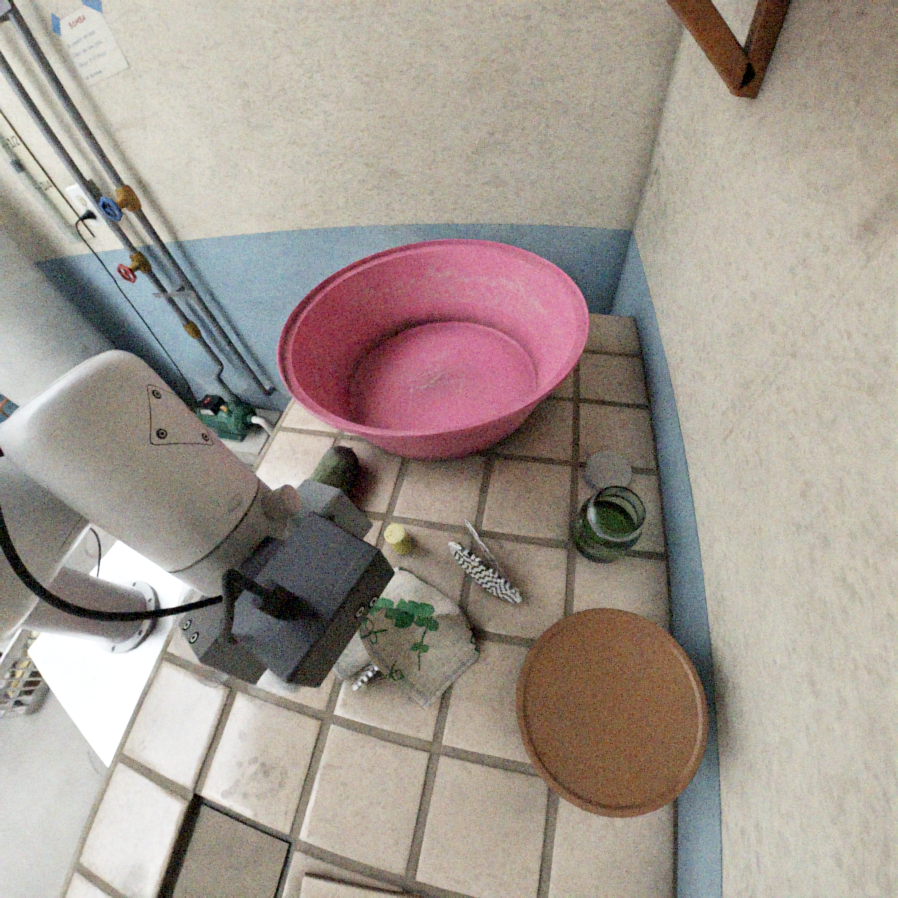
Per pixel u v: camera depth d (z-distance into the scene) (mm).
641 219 629
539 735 217
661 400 471
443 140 621
